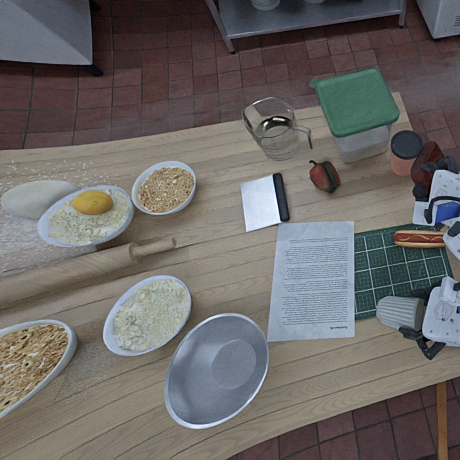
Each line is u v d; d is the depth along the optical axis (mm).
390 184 1019
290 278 887
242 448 735
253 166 1031
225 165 1029
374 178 1026
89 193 853
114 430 755
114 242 916
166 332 777
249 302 859
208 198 980
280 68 2404
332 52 2490
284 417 756
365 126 878
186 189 939
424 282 891
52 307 852
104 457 743
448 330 622
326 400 772
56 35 2060
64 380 794
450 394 1563
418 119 2249
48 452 754
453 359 817
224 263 900
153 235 927
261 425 750
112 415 764
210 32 2534
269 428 748
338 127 878
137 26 2524
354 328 837
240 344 816
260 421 753
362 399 775
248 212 962
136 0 2633
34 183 924
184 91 2284
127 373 791
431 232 920
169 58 2408
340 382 788
